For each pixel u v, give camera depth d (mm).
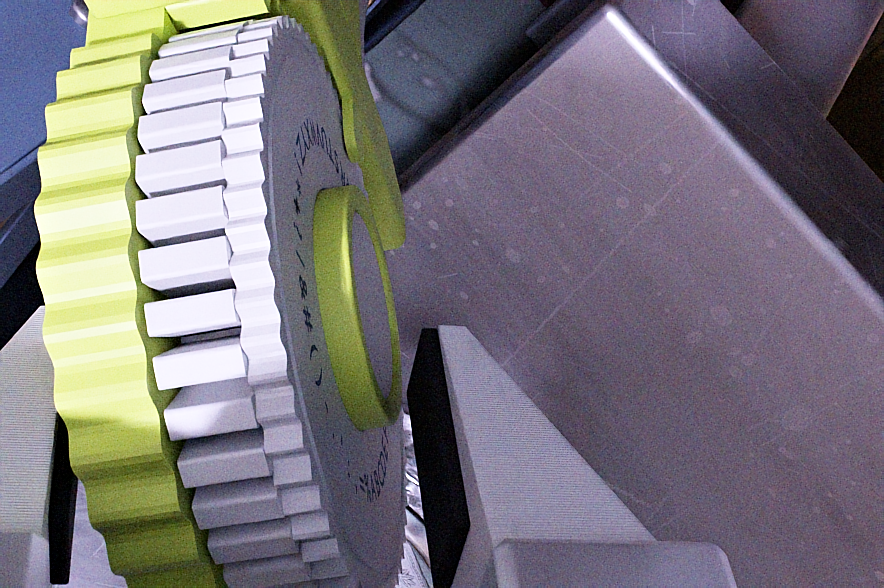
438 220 351
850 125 655
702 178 307
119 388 133
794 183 305
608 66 302
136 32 159
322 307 154
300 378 139
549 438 150
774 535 357
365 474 164
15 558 120
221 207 135
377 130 208
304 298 146
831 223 306
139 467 136
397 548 179
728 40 316
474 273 355
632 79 301
